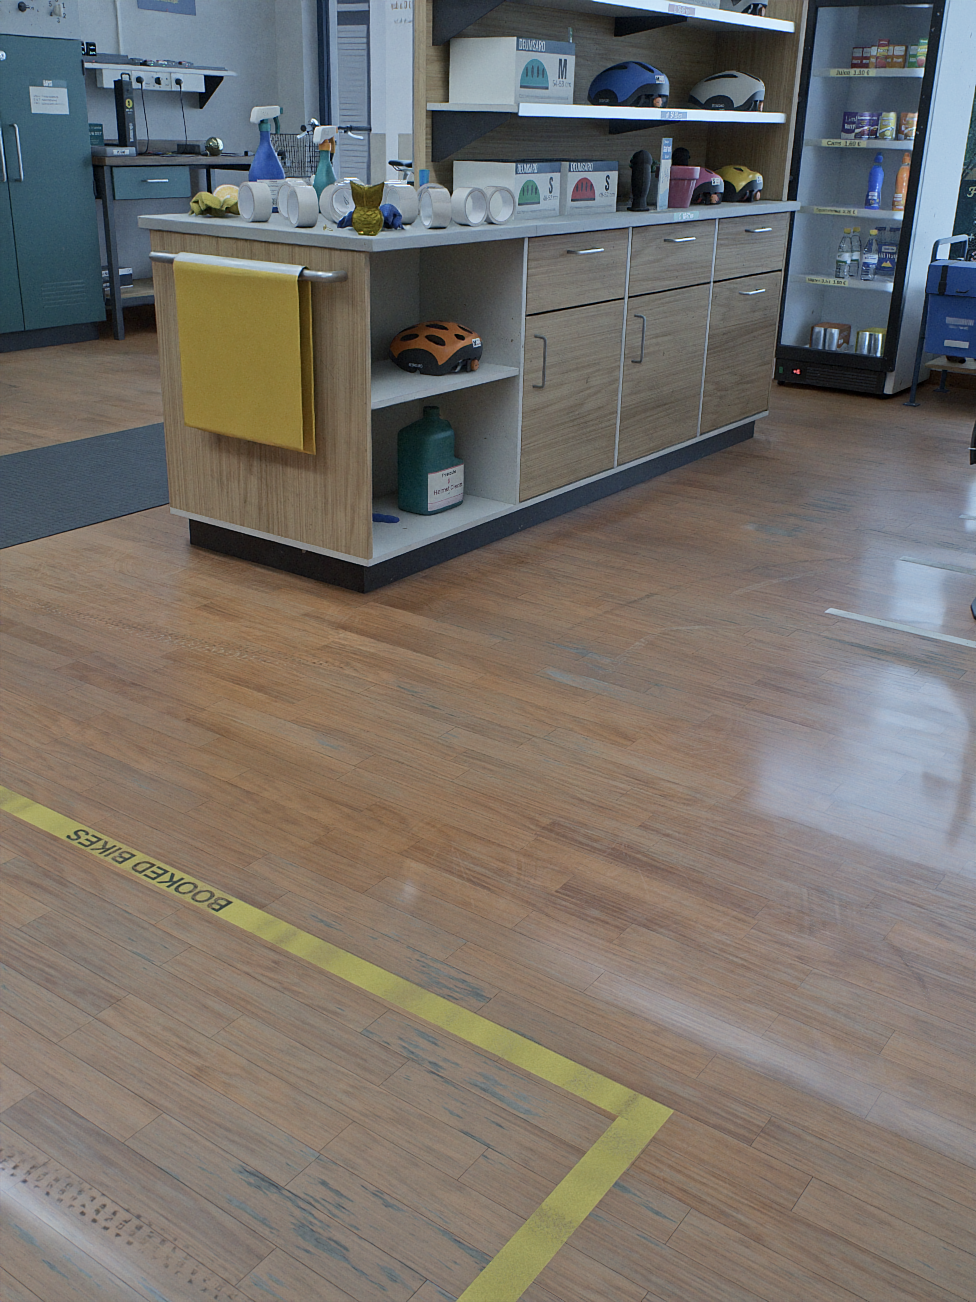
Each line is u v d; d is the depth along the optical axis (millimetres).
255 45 7798
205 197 3296
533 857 2155
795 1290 1371
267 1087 1633
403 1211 1454
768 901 2051
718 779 2428
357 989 1819
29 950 1885
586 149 4199
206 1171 1502
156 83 6976
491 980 1845
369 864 2122
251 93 7860
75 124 6358
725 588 3429
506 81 3419
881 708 2744
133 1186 1479
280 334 3073
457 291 3625
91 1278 1363
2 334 6372
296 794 2334
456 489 3665
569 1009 1790
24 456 4514
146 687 2750
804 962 1904
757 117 4459
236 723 2599
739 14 4183
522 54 3401
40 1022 1739
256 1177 1495
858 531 3942
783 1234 1439
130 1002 1781
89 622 3088
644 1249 1414
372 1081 1647
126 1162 1512
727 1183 1505
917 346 5664
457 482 3661
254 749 2495
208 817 2251
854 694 2808
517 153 3903
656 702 2744
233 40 7656
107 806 2278
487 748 2523
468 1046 1714
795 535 3888
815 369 5962
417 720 2632
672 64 4506
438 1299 1348
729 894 2067
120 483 4224
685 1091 1645
